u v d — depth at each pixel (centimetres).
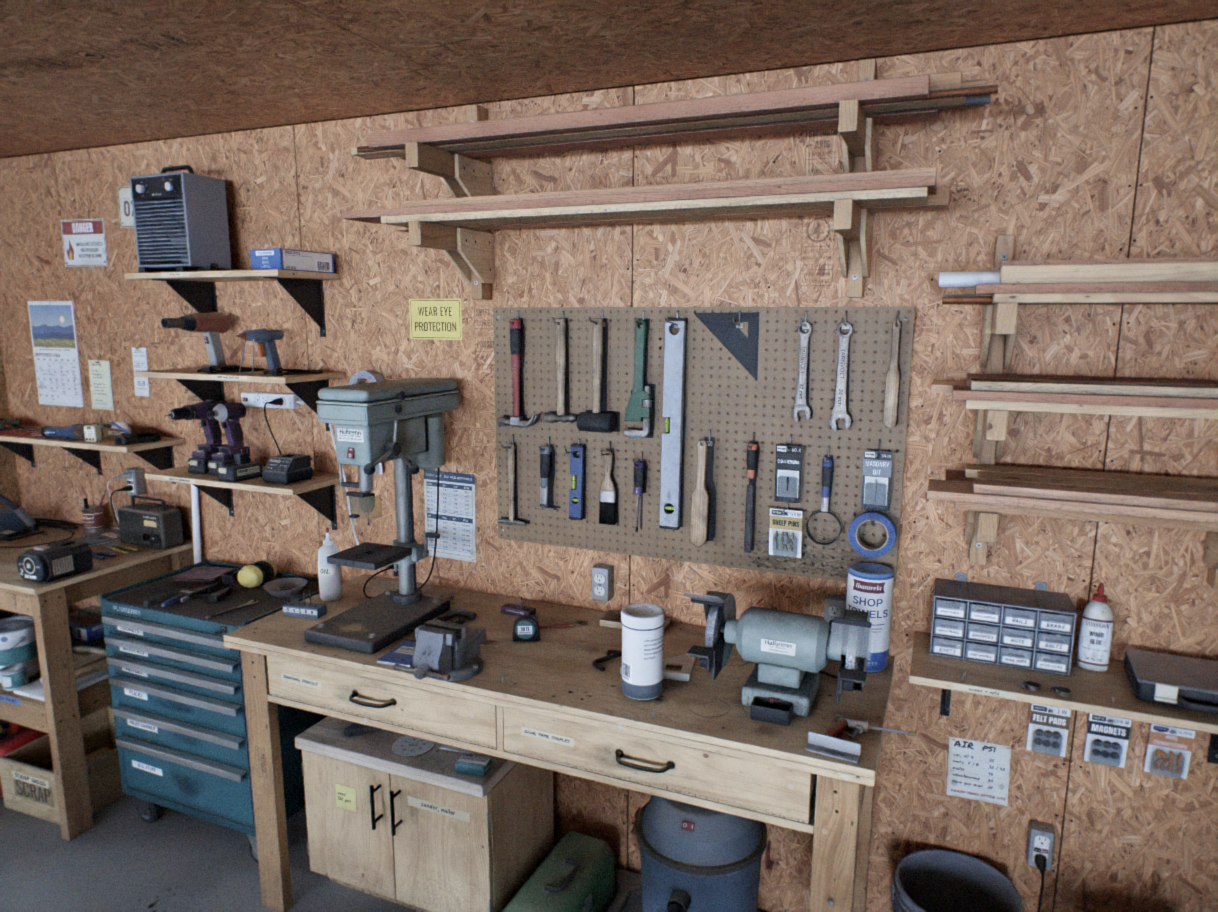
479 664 209.7
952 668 193.3
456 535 270.0
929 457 208.1
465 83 221.1
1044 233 190.0
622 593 249.4
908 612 216.5
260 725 236.8
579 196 198.7
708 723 182.6
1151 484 173.2
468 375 258.2
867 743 174.2
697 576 238.7
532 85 223.0
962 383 188.1
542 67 206.8
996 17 171.6
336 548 259.8
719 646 192.7
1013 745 211.6
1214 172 175.7
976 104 172.8
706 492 221.8
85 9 168.7
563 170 234.3
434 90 228.3
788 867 242.6
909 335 202.8
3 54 197.9
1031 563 202.8
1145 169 180.4
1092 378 179.3
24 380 345.1
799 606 228.0
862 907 229.7
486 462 260.9
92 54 197.3
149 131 280.3
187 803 273.8
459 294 254.6
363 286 268.5
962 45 189.2
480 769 220.8
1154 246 182.1
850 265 201.9
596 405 233.8
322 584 258.9
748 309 217.5
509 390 250.3
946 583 207.6
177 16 172.4
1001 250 188.4
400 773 227.7
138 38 186.2
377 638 221.3
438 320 258.9
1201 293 153.2
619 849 265.4
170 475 280.7
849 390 210.7
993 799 215.6
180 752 270.7
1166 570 191.6
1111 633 190.1
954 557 209.7
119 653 274.9
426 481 271.2
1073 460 195.4
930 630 215.1
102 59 201.6
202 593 276.9
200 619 256.8
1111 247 185.3
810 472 218.1
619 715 186.1
